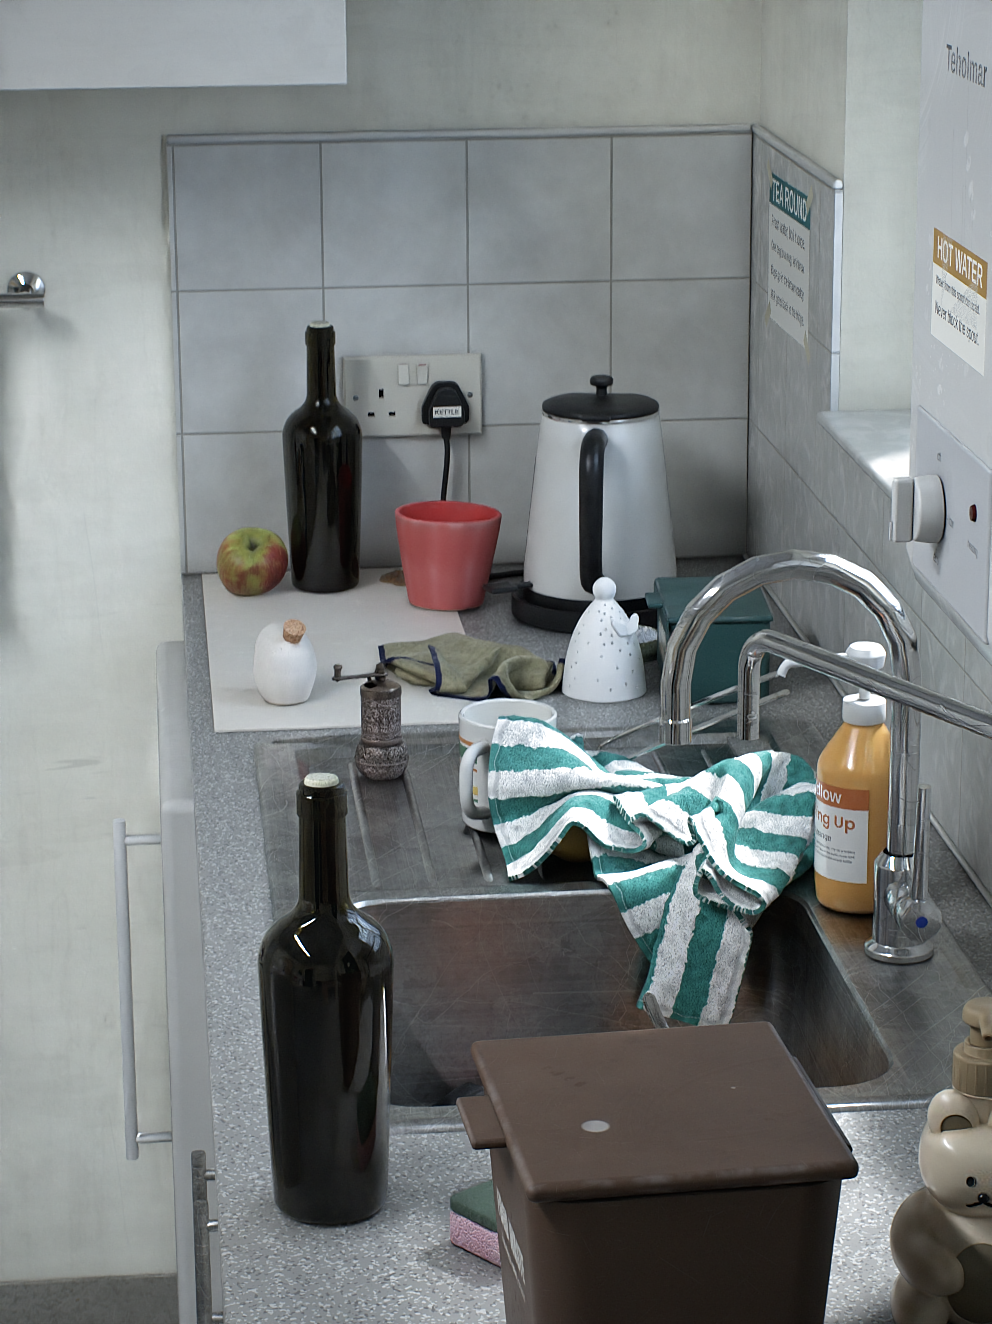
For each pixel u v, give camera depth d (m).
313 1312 1.933
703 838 2.584
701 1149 1.728
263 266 3.460
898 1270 1.980
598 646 3.085
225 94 3.414
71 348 3.470
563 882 2.620
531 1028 2.619
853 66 3.042
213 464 3.512
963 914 2.553
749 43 3.457
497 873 2.659
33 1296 3.758
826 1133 1.746
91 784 3.605
